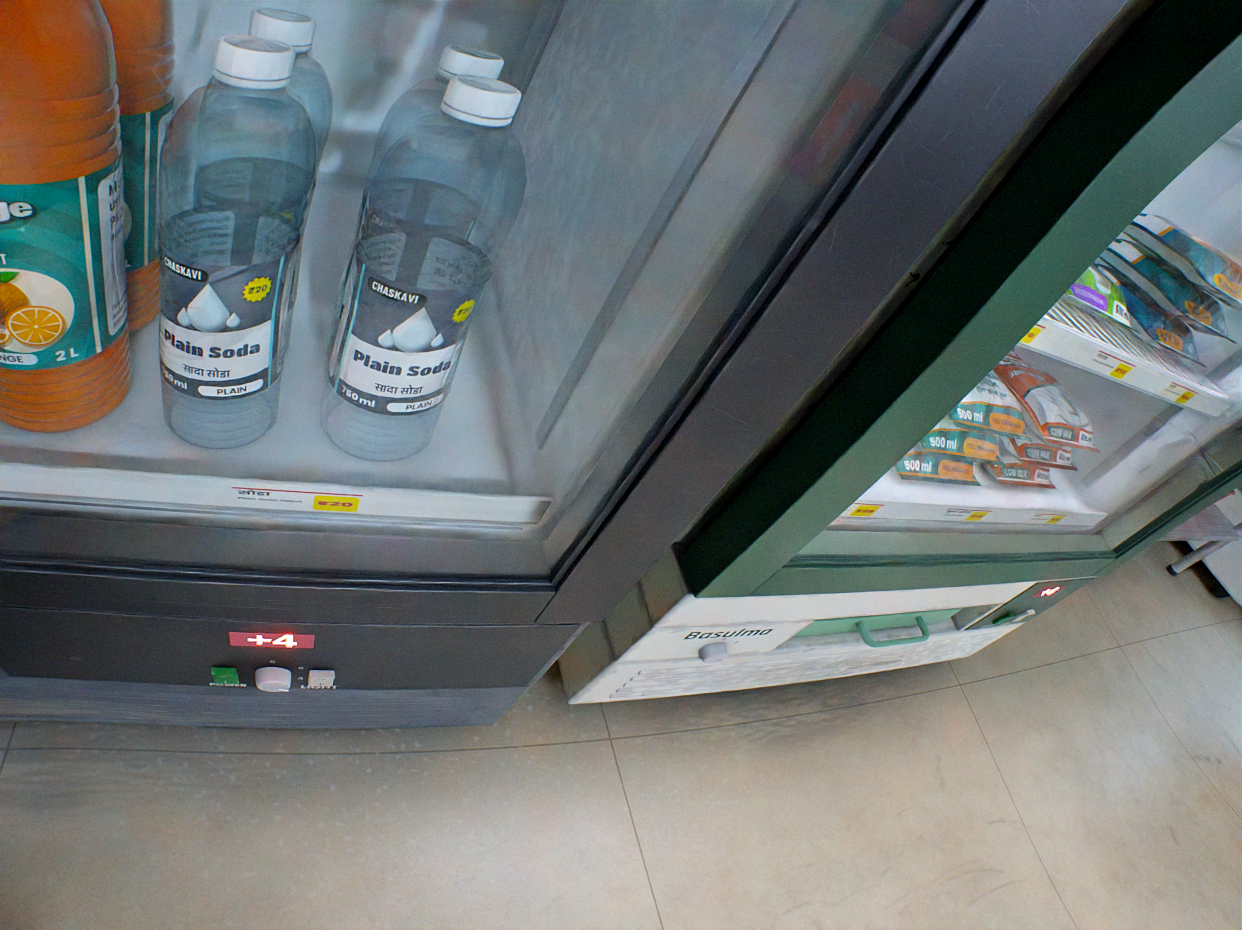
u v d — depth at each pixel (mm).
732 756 775
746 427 322
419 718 607
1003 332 327
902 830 764
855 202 222
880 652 813
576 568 405
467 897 561
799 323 270
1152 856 859
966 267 317
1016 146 289
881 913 669
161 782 532
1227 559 1549
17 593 317
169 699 482
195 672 447
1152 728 1084
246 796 556
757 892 652
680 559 548
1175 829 916
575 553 397
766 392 303
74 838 470
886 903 681
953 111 193
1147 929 764
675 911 612
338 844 557
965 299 318
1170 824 920
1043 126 280
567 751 714
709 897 633
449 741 676
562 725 735
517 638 485
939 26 172
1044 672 1085
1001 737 937
